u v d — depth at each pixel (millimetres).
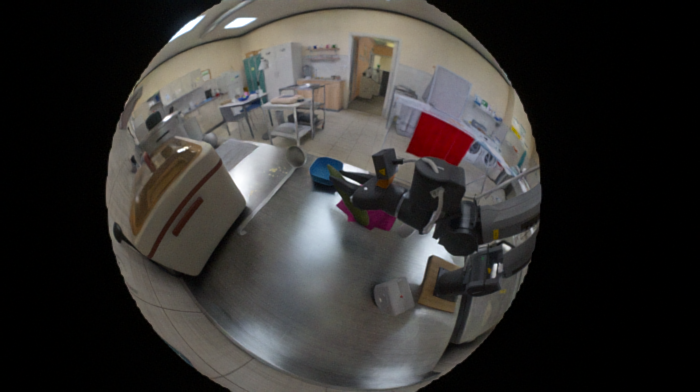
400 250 306
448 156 1135
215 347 80
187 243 196
